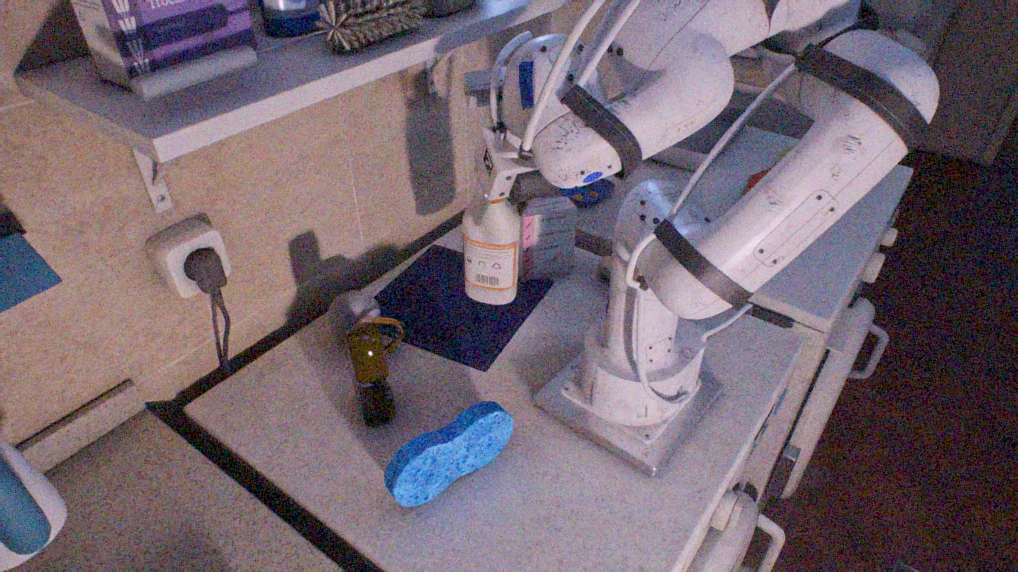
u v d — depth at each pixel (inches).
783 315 38.30
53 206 24.81
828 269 40.72
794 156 19.82
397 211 41.08
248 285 33.72
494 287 33.16
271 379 33.05
